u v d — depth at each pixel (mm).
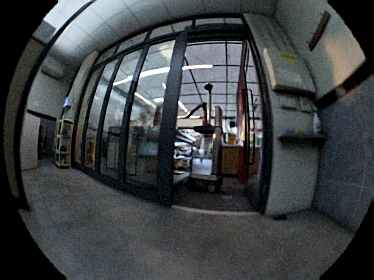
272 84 913
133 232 547
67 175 1052
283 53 826
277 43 926
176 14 1345
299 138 823
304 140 805
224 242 534
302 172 771
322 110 672
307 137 742
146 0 942
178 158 1686
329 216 345
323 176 609
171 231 648
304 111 831
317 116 697
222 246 496
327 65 441
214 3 1068
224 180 2427
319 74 606
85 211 552
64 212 382
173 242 529
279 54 836
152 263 323
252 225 692
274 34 986
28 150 466
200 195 1474
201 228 713
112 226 532
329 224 274
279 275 151
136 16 1255
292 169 806
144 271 255
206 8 1195
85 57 1923
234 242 522
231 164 2793
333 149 520
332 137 542
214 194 1526
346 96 309
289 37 894
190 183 1757
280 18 849
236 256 389
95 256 217
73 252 144
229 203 1196
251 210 963
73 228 308
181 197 1358
